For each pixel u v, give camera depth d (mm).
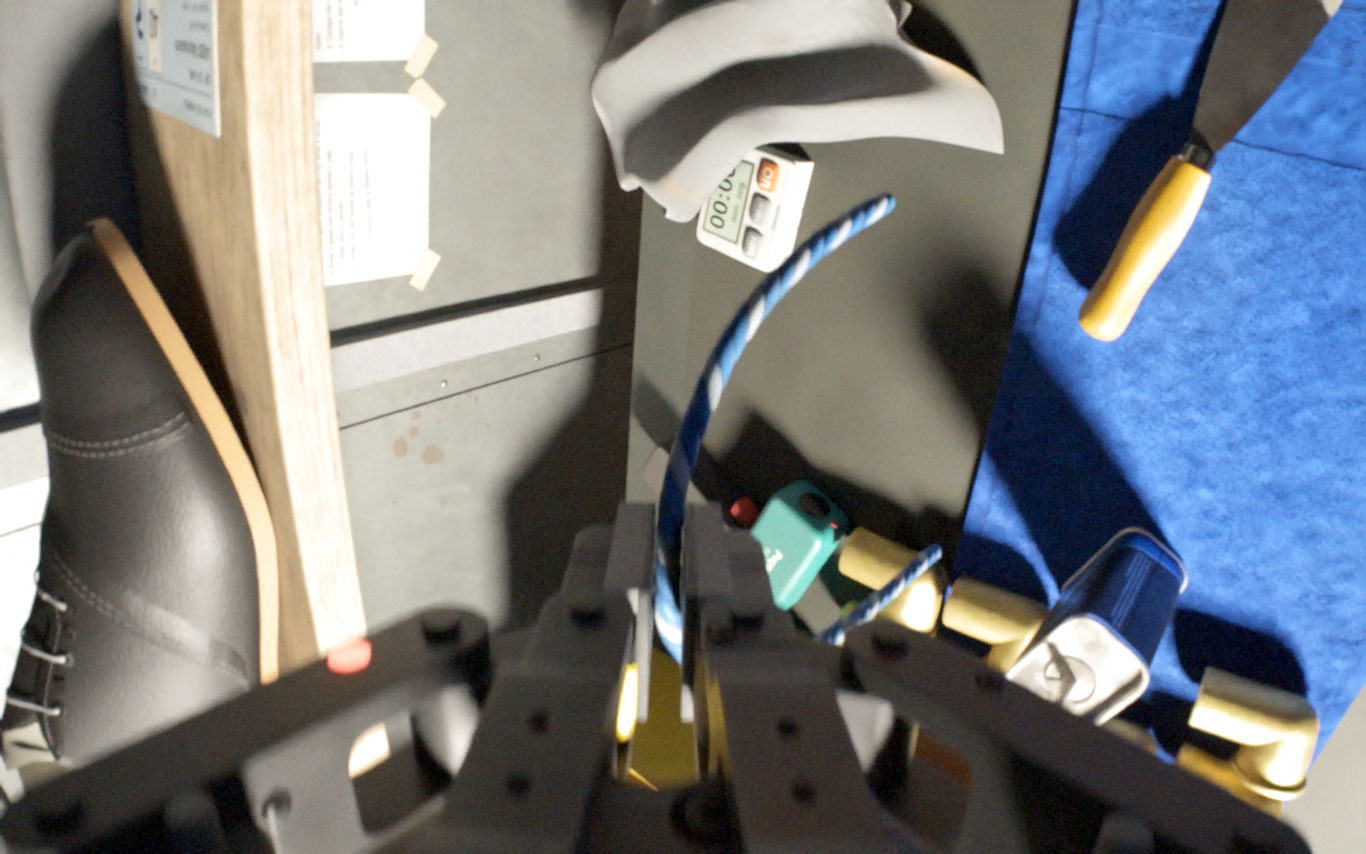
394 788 93
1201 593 390
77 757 248
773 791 65
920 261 459
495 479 800
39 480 459
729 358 138
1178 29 329
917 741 520
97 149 277
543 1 649
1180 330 367
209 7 189
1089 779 72
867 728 95
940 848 87
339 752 78
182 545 236
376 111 571
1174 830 64
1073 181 384
